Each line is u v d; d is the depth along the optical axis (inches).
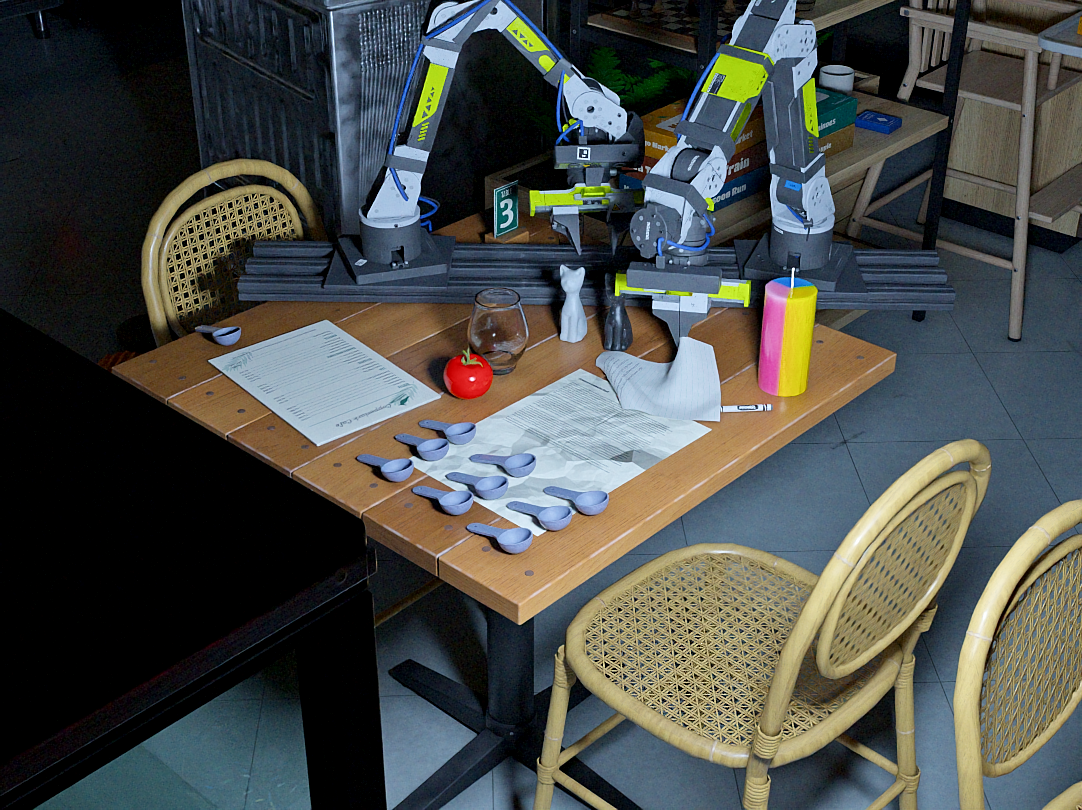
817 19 121.03
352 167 135.72
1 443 21.35
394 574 118.78
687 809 97.77
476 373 82.16
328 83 132.81
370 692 21.14
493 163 145.24
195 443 21.37
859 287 92.08
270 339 89.00
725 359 87.44
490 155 144.62
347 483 76.47
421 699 106.56
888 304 92.42
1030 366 147.10
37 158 191.83
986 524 124.69
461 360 82.84
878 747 102.62
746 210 124.92
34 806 17.32
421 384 84.59
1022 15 160.46
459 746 102.60
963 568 119.62
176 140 197.21
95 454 21.12
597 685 81.28
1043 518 65.97
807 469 131.60
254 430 80.74
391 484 76.40
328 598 19.71
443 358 87.44
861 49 215.68
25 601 18.34
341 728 20.95
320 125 136.13
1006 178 168.83
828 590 68.16
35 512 19.92
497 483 75.73
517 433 80.52
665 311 84.44
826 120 132.42
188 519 19.80
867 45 216.22
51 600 18.35
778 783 99.75
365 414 81.84
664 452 78.97
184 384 84.86
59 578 18.72
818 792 99.07
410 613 114.68
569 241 91.25
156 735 103.43
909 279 94.30
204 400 83.38
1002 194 169.90
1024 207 146.60
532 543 72.19
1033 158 165.73
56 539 19.42
